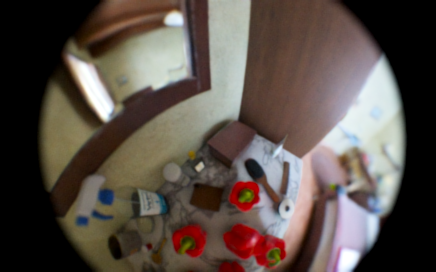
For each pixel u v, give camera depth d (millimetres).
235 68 314
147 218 166
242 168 345
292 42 138
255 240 105
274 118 463
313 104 250
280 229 163
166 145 240
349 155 838
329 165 1060
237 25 148
